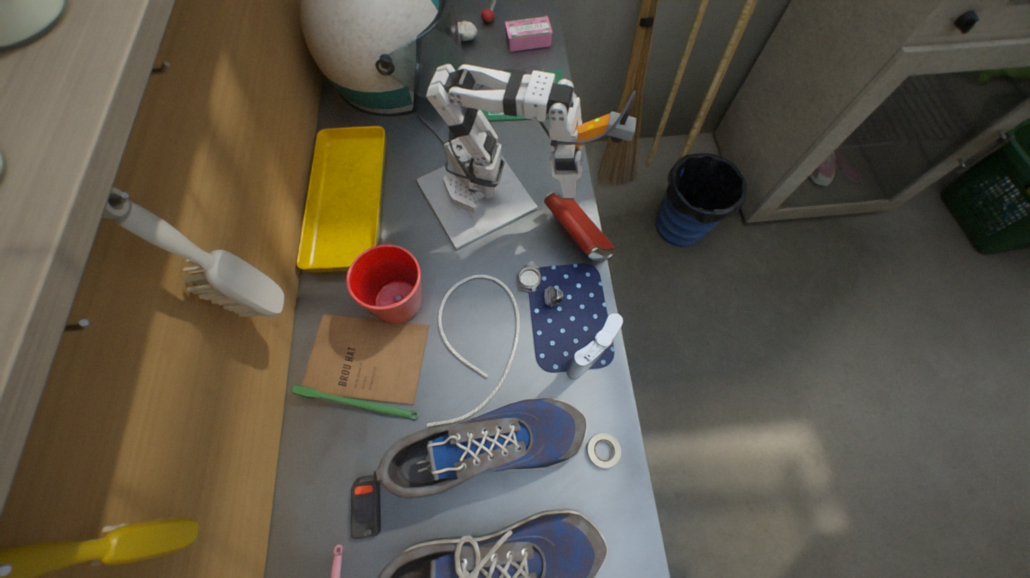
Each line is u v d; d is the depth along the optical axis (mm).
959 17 932
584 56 1476
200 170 503
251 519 541
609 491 593
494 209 766
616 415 633
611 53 1475
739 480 1341
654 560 561
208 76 532
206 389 481
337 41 716
